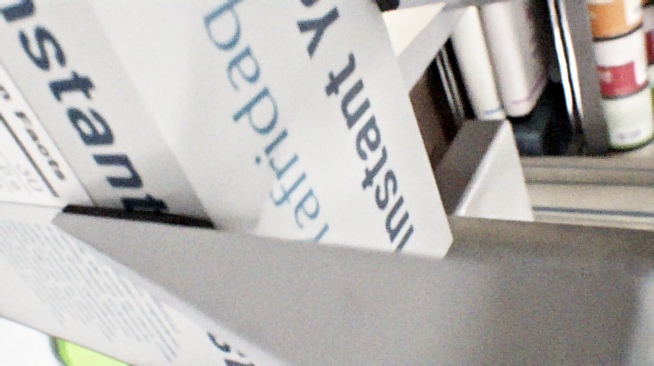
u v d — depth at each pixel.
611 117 1.807
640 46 1.674
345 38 0.093
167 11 0.067
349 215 0.095
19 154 0.091
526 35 1.935
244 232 0.077
